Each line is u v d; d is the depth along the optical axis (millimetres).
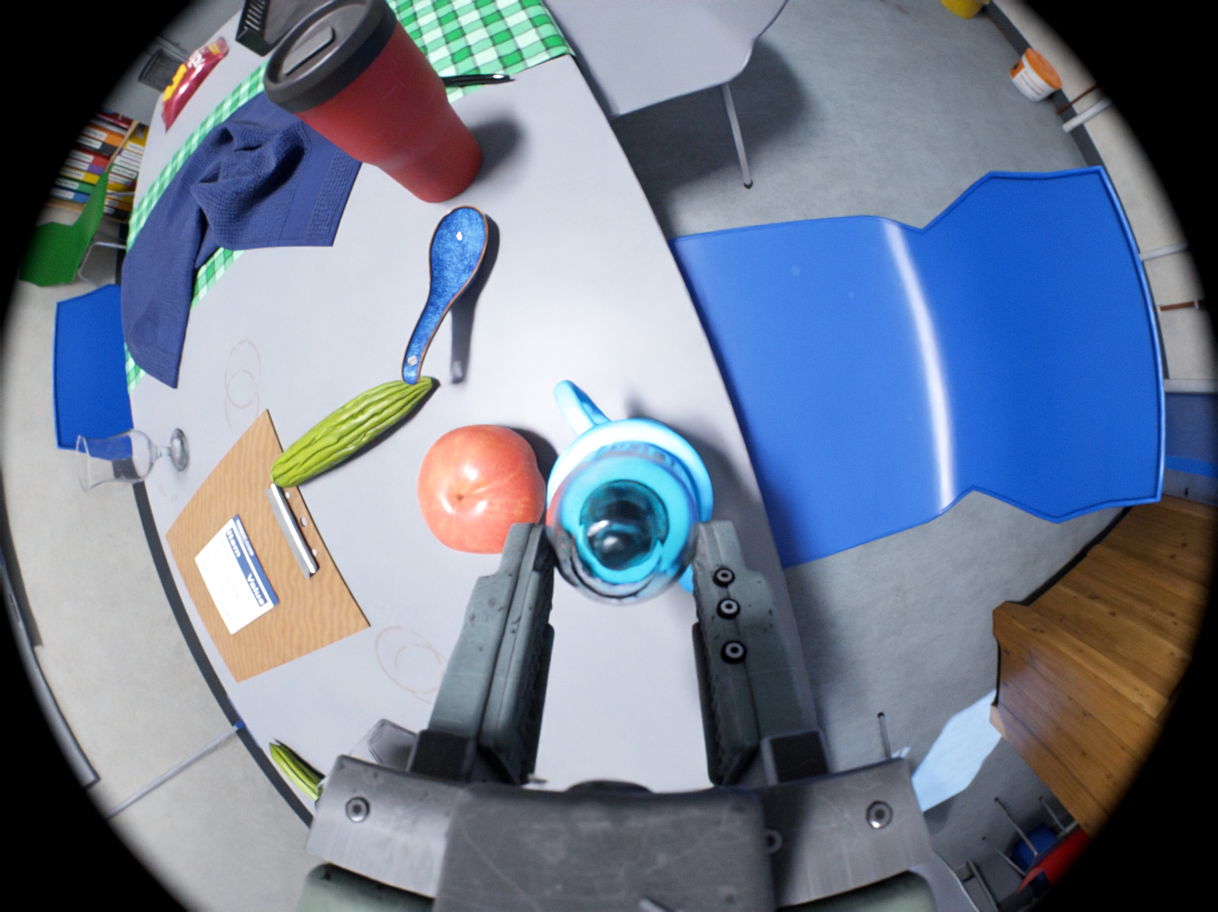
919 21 709
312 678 355
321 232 293
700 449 284
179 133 308
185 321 324
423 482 234
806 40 809
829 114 848
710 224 936
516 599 97
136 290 337
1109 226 163
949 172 817
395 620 328
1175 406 555
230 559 346
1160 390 158
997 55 662
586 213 273
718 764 77
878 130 833
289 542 325
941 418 498
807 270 505
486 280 286
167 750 873
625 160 265
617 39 494
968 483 467
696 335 276
